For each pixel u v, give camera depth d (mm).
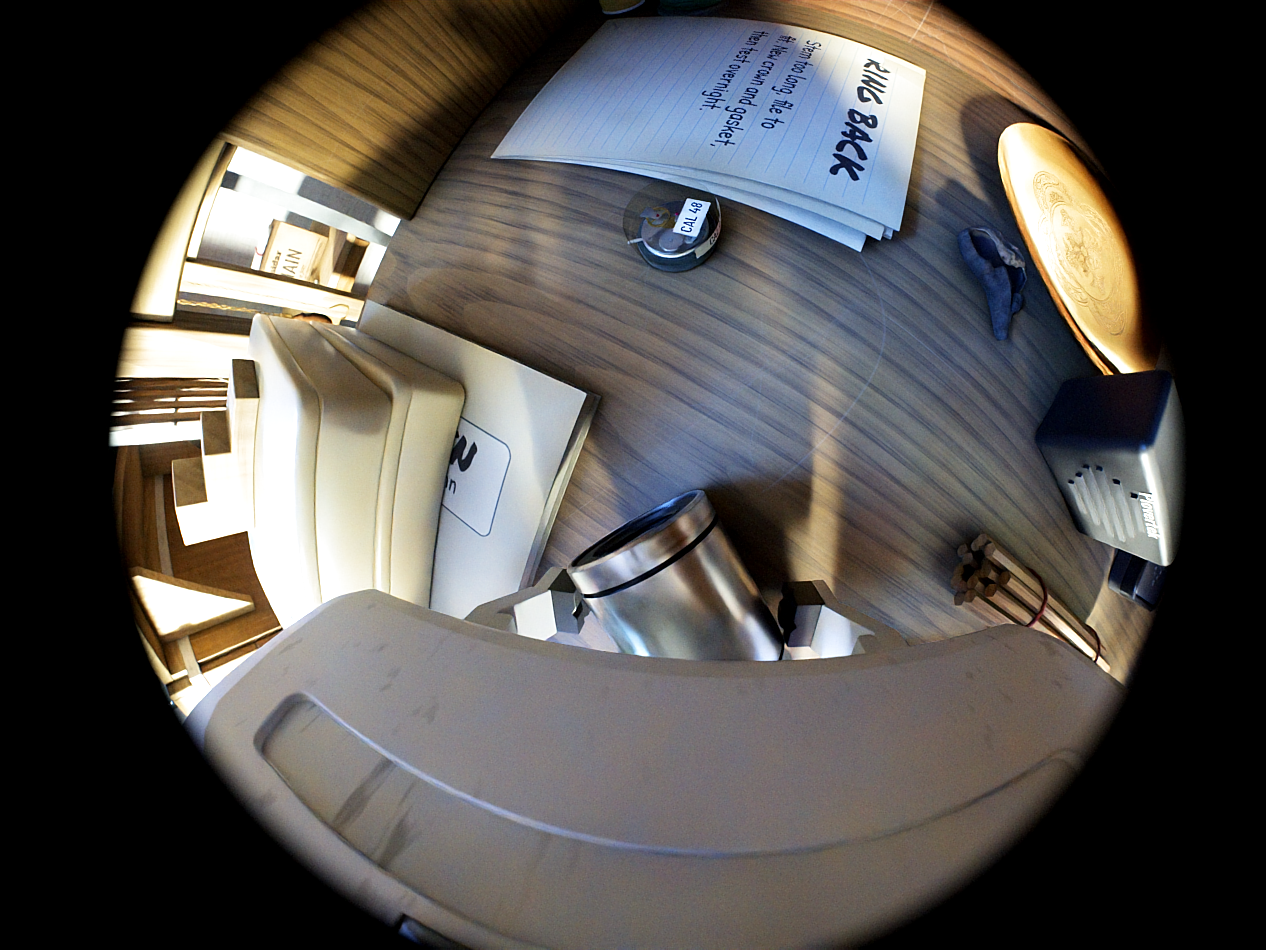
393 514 109
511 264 132
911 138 72
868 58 67
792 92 85
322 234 333
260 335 73
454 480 135
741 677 50
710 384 115
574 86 110
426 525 131
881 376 97
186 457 272
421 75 80
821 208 88
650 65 99
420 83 84
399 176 122
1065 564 73
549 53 114
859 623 71
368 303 149
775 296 105
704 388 115
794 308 104
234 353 101
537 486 122
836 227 90
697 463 119
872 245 92
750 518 115
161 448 202
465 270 140
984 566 75
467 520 135
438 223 145
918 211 83
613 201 116
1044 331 71
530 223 128
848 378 101
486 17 71
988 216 71
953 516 93
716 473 117
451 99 107
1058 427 64
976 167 67
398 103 85
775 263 103
